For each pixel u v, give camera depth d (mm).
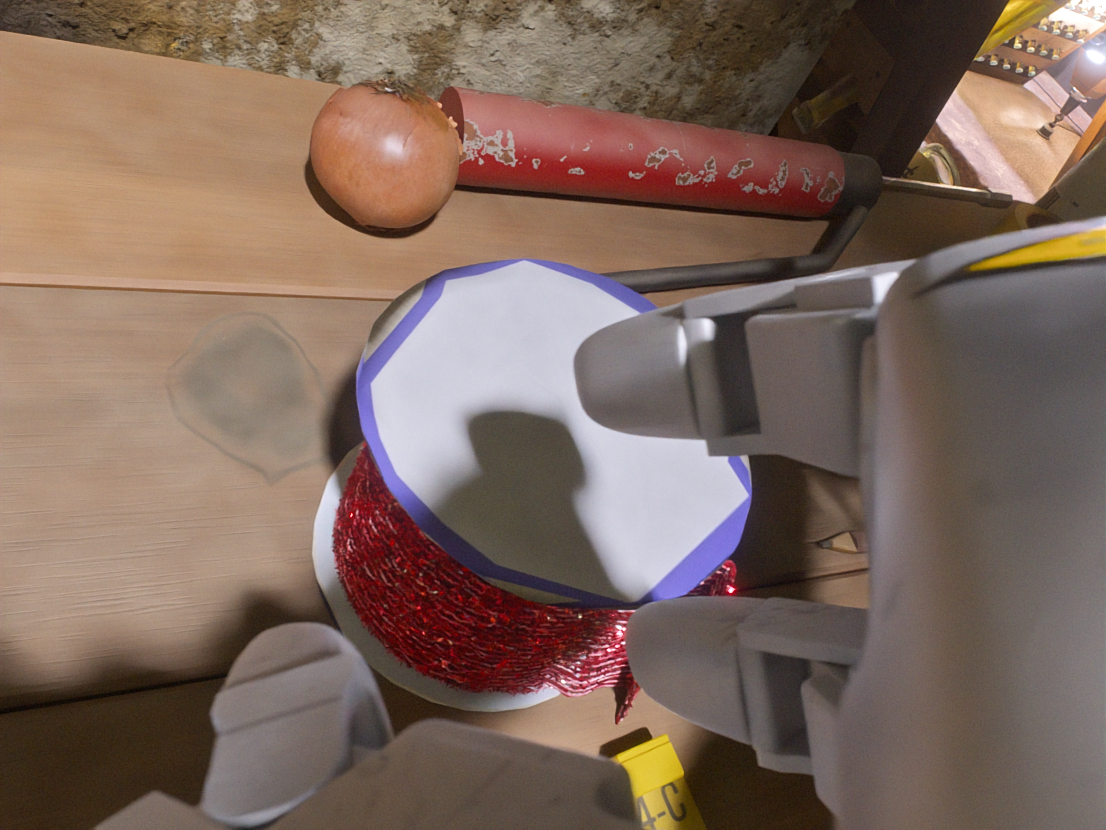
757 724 134
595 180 477
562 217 488
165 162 390
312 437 331
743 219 569
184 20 443
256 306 361
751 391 129
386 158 365
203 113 421
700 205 535
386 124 364
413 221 396
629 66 553
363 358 237
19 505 273
